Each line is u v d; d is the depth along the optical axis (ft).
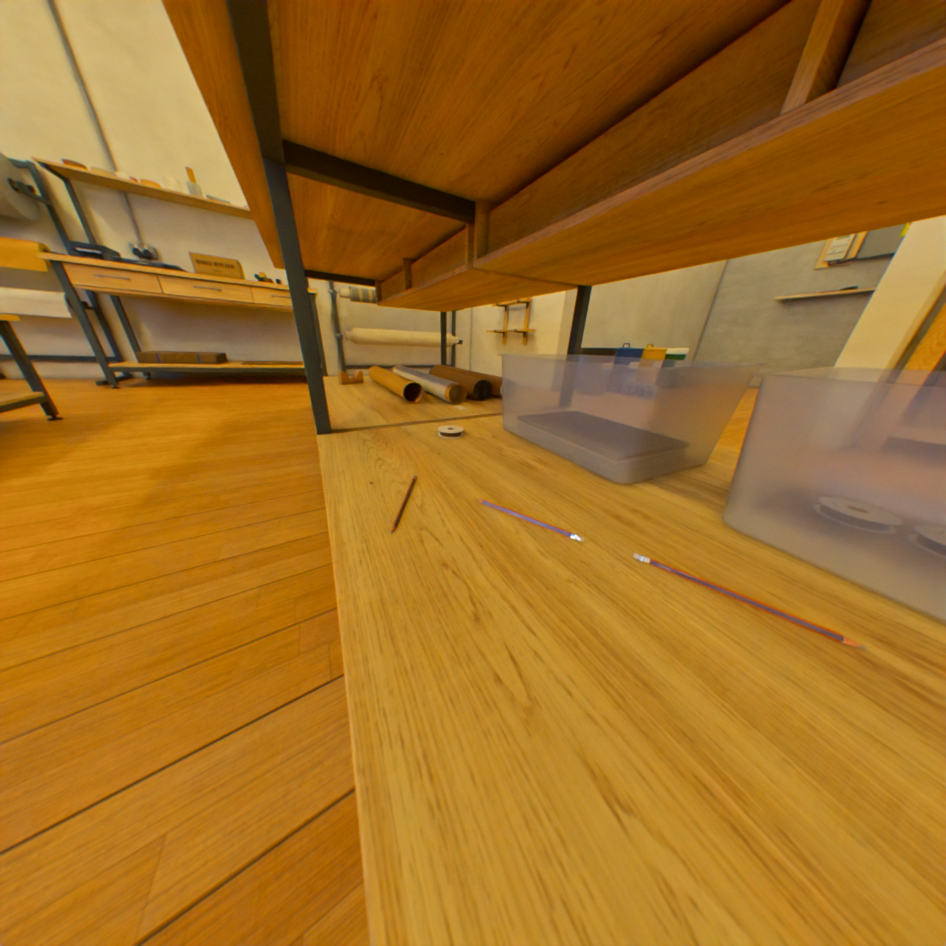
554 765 0.661
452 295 4.695
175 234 8.894
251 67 1.354
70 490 3.028
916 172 1.333
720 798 0.636
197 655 1.540
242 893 0.929
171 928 0.883
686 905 0.522
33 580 1.986
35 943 0.870
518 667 0.840
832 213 1.705
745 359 12.394
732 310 12.537
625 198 1.553
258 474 3.447
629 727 0.730
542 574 1.168
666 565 1.219
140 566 2.096
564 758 0.672
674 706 0.777
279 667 1.485
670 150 1.451
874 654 0.949
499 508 1.590
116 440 4.347
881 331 4.439
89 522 2.552
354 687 0.783
